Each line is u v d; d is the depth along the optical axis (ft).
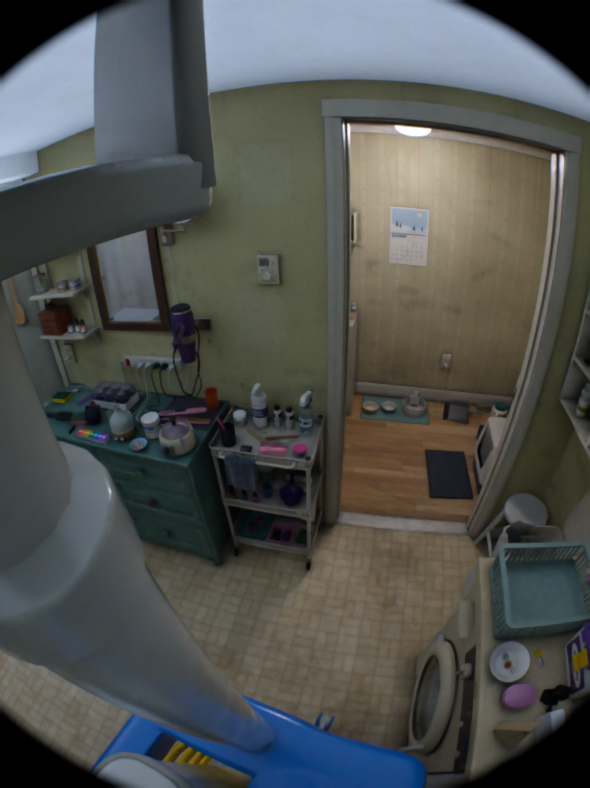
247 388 5.783
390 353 9.923
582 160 2.791
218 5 1.242
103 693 0.257
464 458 8.261
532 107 2.667
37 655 0.173
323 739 1.071
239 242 4.561
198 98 0.175
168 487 5.247
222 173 4.086
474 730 1.659
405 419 9.685
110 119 0.208
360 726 3.726
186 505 5.413
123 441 5.158
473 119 2.976
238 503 5.753
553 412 4.688
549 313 3.955
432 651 3.377
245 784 1.208
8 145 3.121
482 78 2.314
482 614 2.493
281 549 6.103
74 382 6.750
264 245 4.515
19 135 2.903
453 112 3.001
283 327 5.086
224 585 5.978
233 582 6.033
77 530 0.205
